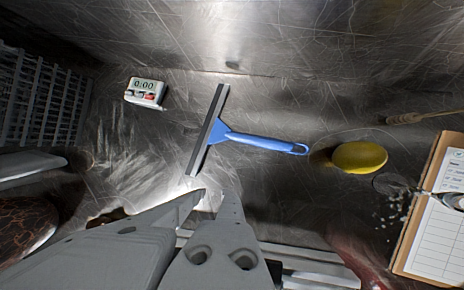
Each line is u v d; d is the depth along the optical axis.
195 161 0.217
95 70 0.262
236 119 0.221
